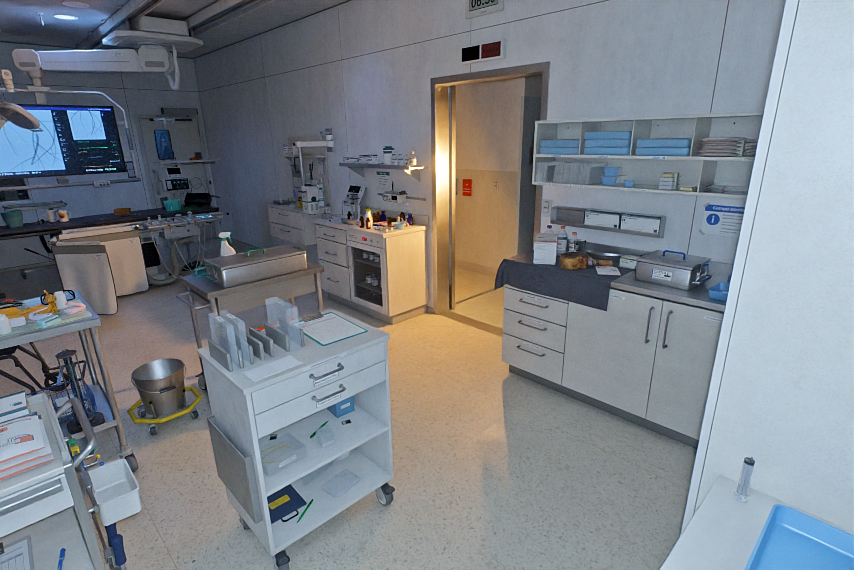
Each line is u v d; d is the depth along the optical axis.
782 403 1.029
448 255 4.593
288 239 5.782
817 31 0.852
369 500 2.307
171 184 6.443
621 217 3.039
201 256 7.212
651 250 3.009
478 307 4.846
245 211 7.511
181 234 5.916
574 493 2.324
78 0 4.385
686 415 2.540
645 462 2.531
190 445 2.751
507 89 5.161
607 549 2.009
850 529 0.991
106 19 5.079
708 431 1.161
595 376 2.897
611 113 2.993
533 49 3.279
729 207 2.639
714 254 2.750
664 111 2.768
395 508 2.254
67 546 1.477
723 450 1.143
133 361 3.817
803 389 0.995
